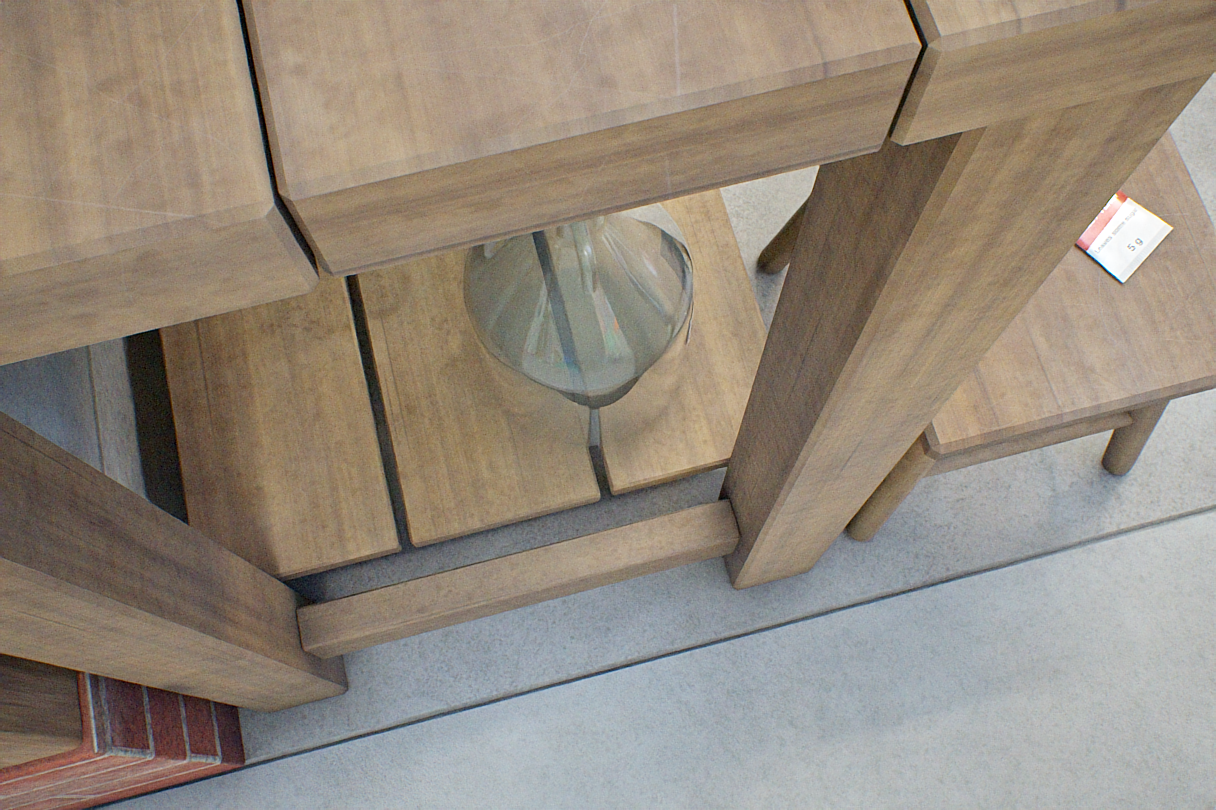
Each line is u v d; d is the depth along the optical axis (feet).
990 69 0.904
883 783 3.511
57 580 1.763
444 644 3.646
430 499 3.182
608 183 0.919
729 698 3.591
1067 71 0.939
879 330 1.615
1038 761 3.529
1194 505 3.773
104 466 3.075
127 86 0.847
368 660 3.632
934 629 3.653
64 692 2.495
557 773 3.525
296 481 3.199
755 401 2.545
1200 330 2.901
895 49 0.855
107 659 2.301
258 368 3.303
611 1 0.867
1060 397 2.848
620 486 3.194
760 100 0.861
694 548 3.214
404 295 3.371
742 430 2.796
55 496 1.825
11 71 0.852
